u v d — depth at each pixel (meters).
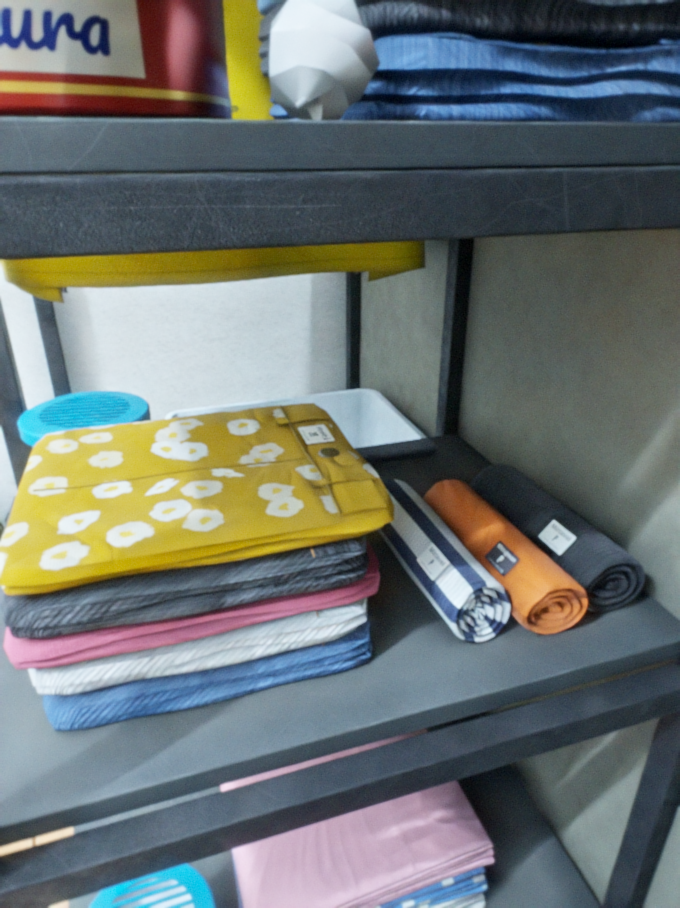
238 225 0.225
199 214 0.219
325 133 0.244
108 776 0.367
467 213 0.249
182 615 0.370
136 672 0.385
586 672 0.446
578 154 0.280
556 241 0.567
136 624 0.374
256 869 0.574
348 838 0.599
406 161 0.258
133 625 0.373
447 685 0.428
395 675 0.436
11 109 0.225
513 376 0.664
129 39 0.236
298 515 0.387
